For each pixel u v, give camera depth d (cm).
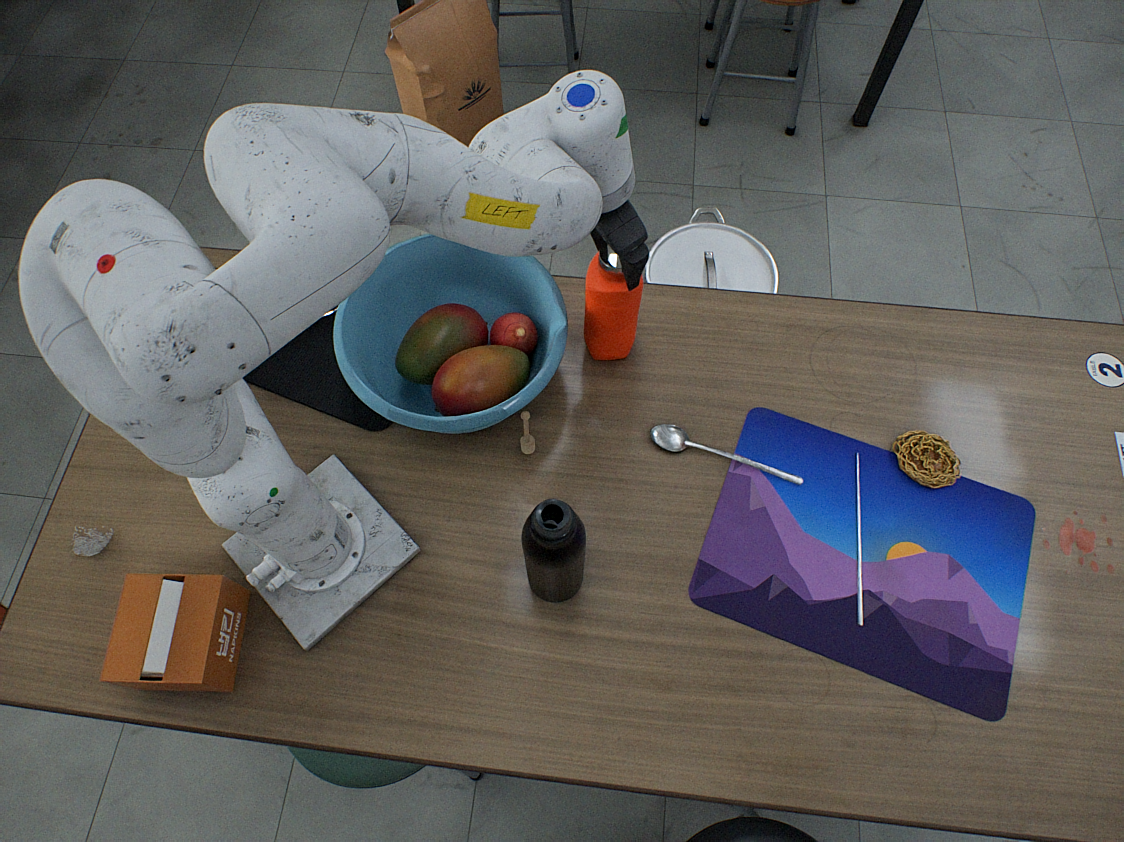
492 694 92.4
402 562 98.4
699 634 94.9
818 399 109.0
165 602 88.3
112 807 156.1
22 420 196.9
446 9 191.4
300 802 155.9
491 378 97.0
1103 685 90.9
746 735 89.6
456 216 59.4
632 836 151.7
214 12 267.5
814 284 209.5
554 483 104.3
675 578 98.1
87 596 98.9
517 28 259.3
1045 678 91.5
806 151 231.3
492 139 67.2
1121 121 234.2
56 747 161.5
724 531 100.5
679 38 255.1
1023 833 84.3
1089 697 90.4
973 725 89.4
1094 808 85.1
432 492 104.1
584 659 93.9
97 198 47.6
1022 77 243.6
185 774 158.7
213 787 157.4
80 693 93.5
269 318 46.6
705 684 92.3
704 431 107.2
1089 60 246.5
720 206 222.5
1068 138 231.4
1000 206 220.2
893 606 95.7
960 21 256.1
